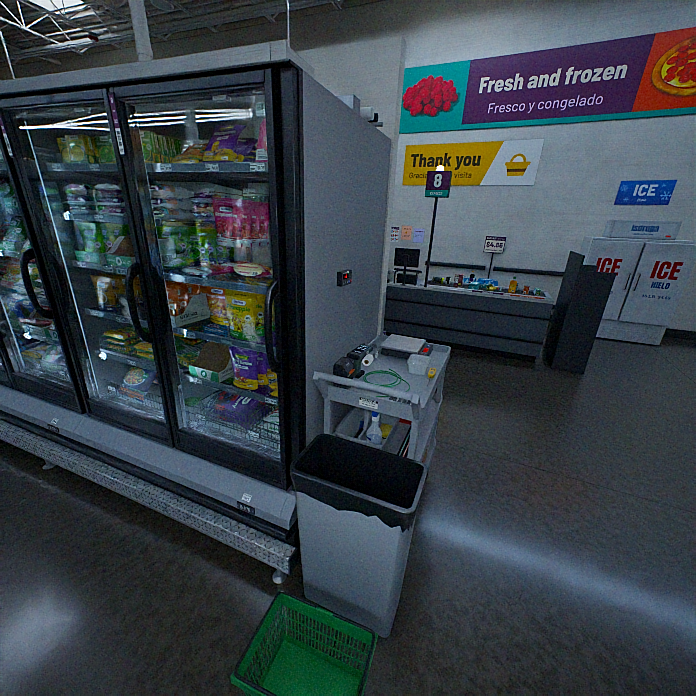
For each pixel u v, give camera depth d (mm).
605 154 5526
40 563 1724
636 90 5171
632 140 5359
